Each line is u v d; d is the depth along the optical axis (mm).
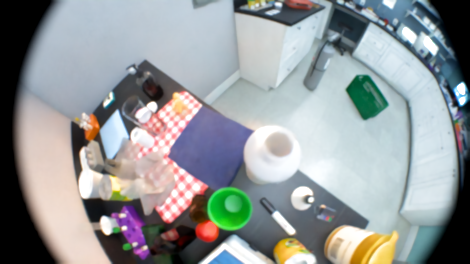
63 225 102
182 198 328
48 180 130
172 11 591
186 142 395
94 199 286
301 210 301
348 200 1006
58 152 229
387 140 1213
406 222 679
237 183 344
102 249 169
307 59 1868
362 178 1076
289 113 1460
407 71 1126
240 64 1523
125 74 616
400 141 1175
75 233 124
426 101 879
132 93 525
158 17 554
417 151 888
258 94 1592
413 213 566
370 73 1757
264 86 1561
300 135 1343
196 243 275
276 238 274
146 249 228
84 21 233
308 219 287
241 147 375
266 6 885
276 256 224
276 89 1614
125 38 484
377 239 123
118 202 317
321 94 1558
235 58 1421
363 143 1240
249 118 1460
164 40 695
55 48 169
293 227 283
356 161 1165
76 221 156
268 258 239
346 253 159
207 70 1210
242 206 311
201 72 1165
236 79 1688
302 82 1652
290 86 1627
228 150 374
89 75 416
